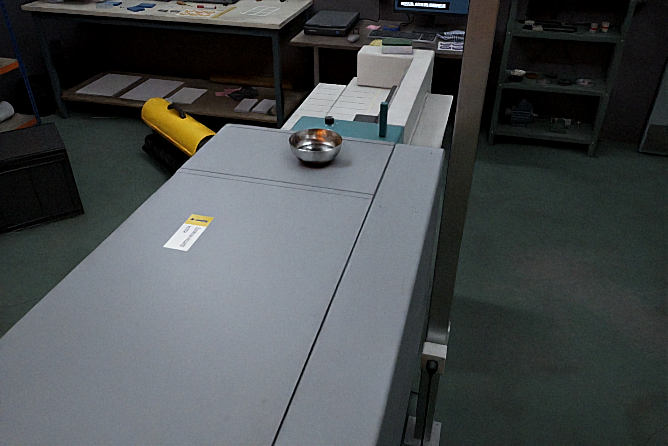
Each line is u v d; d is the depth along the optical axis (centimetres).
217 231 102.2
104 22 380.0
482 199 334.3
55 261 283.5
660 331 242.4
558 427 201.9
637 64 370.8
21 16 436.7
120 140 402.2
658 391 215.4
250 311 84.4
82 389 72.2
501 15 376.6
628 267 279.7
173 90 436.1
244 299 86.7
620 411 207.7
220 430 67.1
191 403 70.3
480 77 123.7
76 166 369.0
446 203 143.1
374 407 69.8
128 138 405.0
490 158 378.9
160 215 106.7
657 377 221.2
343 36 359.2
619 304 256.8
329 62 407.6
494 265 281.0
